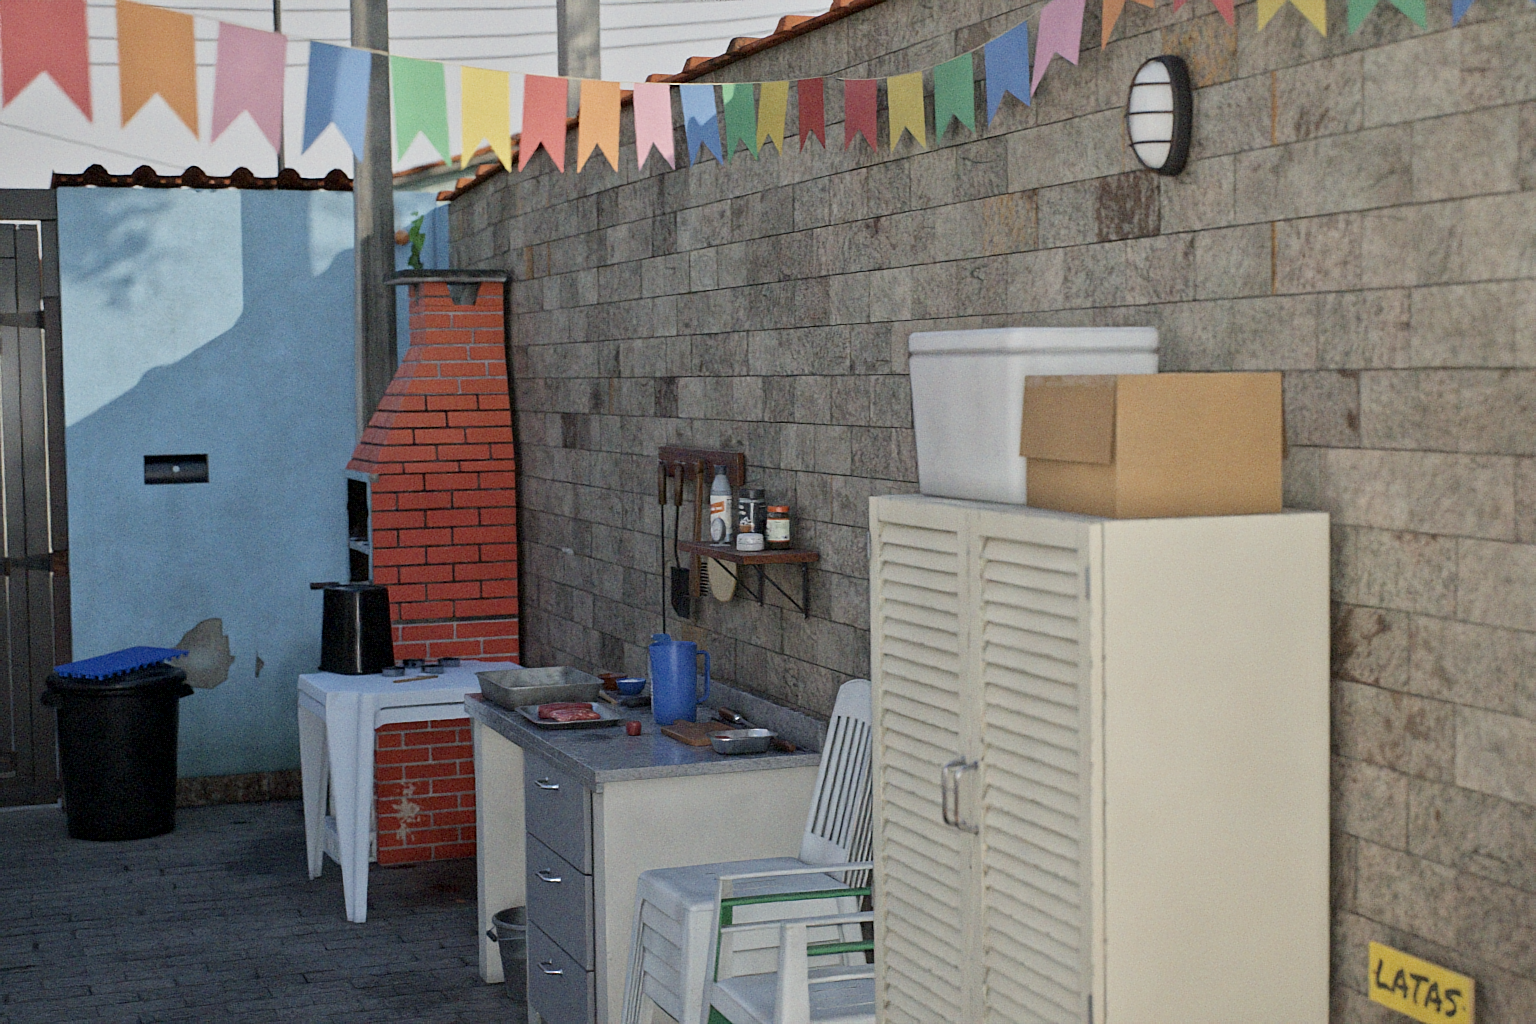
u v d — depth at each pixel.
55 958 7.063
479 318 8.492
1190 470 3.448
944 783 3.791
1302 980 3.531
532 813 6.004
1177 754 3.429
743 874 4.712
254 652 9.623
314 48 3.265
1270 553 3.469
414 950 7.101
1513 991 3.162
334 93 3.333
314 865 8.123
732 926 4.719
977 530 3.726
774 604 5.932
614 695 6.659
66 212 9.261
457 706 7.582
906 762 4.054
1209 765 3.450
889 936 4.158
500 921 6.612
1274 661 3.482
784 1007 4.276
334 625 8.011
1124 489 3.418
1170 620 3.413
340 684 7.700
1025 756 3.615
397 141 3.465
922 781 3.998
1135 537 3.384
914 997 4.046
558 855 5.769
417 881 8.075
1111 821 3.395
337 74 3.332
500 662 8.235
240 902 7.787
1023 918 3.623
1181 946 3.450
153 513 9.446
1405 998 3.347
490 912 6.685
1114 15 4.029
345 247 9.671
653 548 6.930
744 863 5.282
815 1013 4.434
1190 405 3.442
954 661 3.848
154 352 9.413
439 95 3.594
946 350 3.985
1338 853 3.548
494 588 8.433
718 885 4.709
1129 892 3.412
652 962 5.138
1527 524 3.103
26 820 9.301
